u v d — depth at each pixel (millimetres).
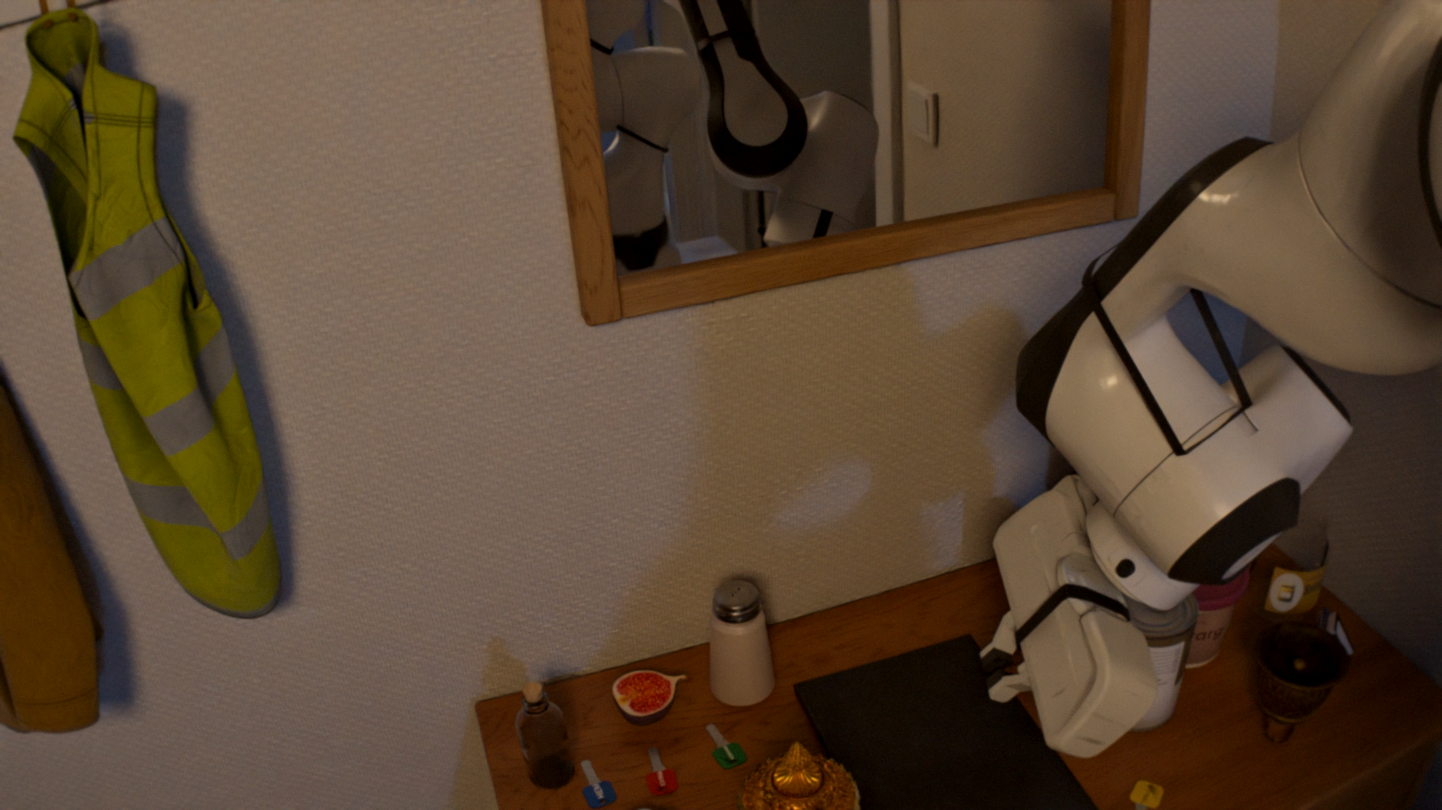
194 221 731
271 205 744
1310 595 927
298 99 718
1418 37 305
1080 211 924
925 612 1029
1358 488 961
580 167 777
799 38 794
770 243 862
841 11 794
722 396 925
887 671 952
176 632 867
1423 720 818
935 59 833
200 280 674
